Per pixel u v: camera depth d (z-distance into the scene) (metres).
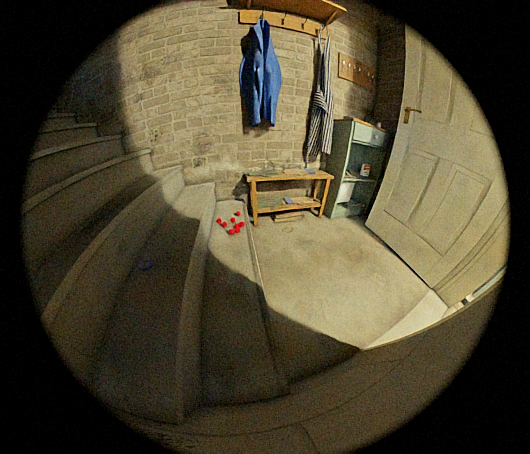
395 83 0.525
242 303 0.464
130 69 0.350
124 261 0.326
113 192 0.457
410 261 0.695
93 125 0.433
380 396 0.070
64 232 0.193
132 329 0.199
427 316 0.393
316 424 0.069
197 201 0.755
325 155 1.006
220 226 0.857
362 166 1.105
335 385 0.179
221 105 0.719
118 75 0.334
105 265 0.242
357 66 0.584
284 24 0.374
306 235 1.054
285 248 0.946
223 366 0.279
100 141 0.432
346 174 1.076
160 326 0.226
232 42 0.446
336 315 0.548
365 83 0.679
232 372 0.267
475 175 0.215
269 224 1.177
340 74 0.641
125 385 0.091
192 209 0.678
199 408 0.150
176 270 0.368
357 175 1.121
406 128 0.534
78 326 0.101
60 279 0.096
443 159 0.373
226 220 0.911
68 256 0.145
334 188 1.091
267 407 0.157
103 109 0.428
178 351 0.193
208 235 0.756
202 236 0.637
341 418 0.064
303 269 0.796
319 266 0.808
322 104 0.721
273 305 0.620
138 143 0.696
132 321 0.215
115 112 0.489
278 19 0.344
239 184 1.116
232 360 0.297
